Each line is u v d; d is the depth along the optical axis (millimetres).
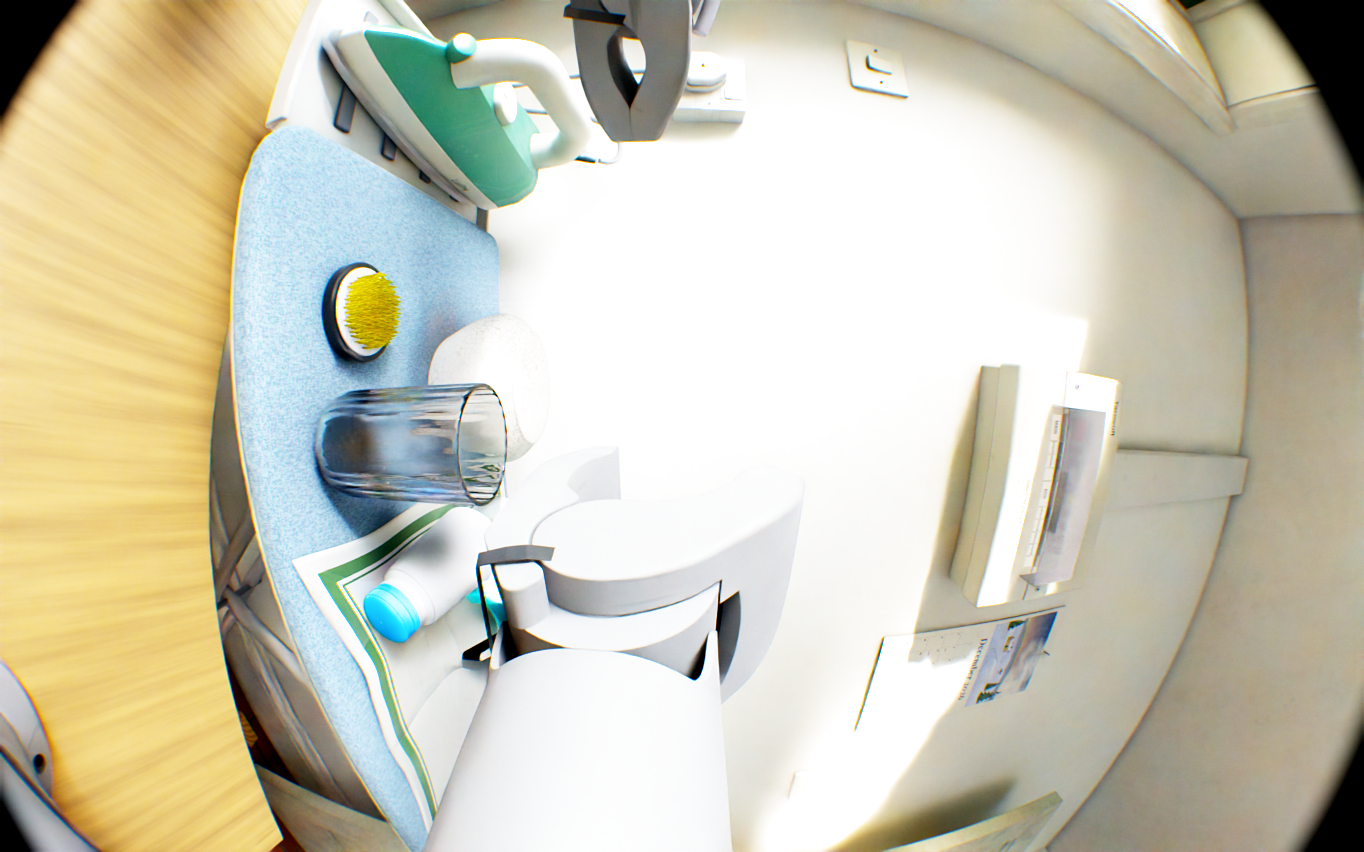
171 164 109
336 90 169
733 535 121
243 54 119
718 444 532
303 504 186
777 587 156
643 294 494
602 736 71
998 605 585
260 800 169
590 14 148
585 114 306
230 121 141
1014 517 456
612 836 53
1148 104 282
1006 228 453
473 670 385
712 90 399
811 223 469
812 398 517
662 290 492
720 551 116
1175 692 605
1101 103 364
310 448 192
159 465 148
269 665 652
